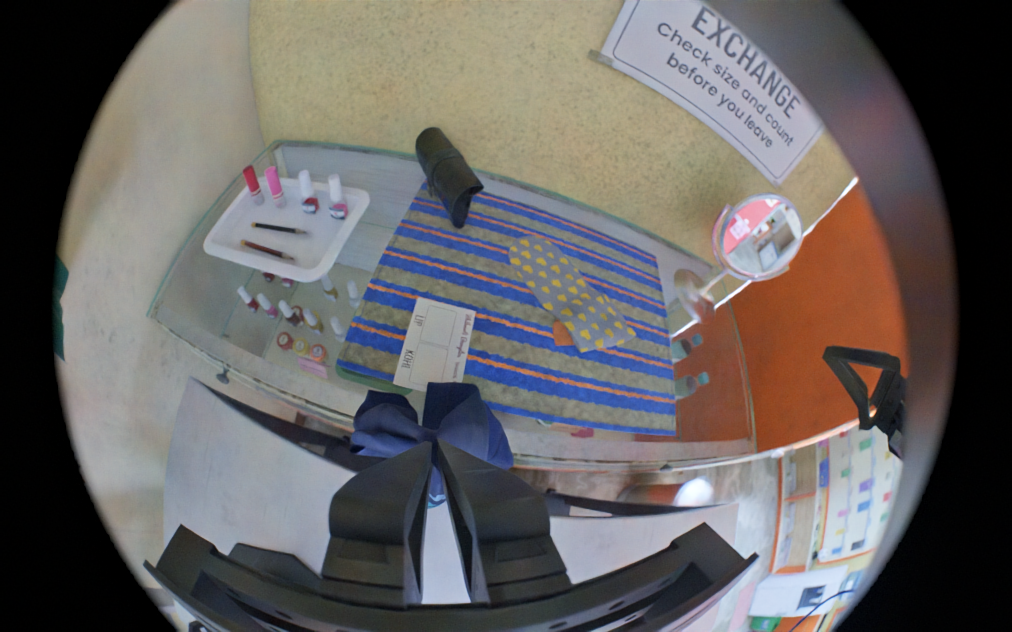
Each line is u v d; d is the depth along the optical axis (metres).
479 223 0.408
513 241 0.408
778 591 0.590
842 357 0.097
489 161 0.471
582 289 0.395
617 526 0.278
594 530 0.271
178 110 0.130
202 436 0.182
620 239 0.487
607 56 0.274
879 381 0.074
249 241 0.283
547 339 0.345
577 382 0.327
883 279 0.172
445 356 0.299
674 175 0.423
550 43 0.277
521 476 1.105
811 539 0.738
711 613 0.198
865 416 0.061
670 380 0.367
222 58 0.155
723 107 0.279
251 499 0.179
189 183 0.237
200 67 0.119
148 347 0.197
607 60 0.280
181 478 0.136
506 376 0.308
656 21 0.204
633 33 0.232
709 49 0.208
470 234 0.393
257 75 0.263
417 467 0.084
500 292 0.359
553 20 0.244
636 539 0.272
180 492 0.125
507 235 0.411
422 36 0.274
